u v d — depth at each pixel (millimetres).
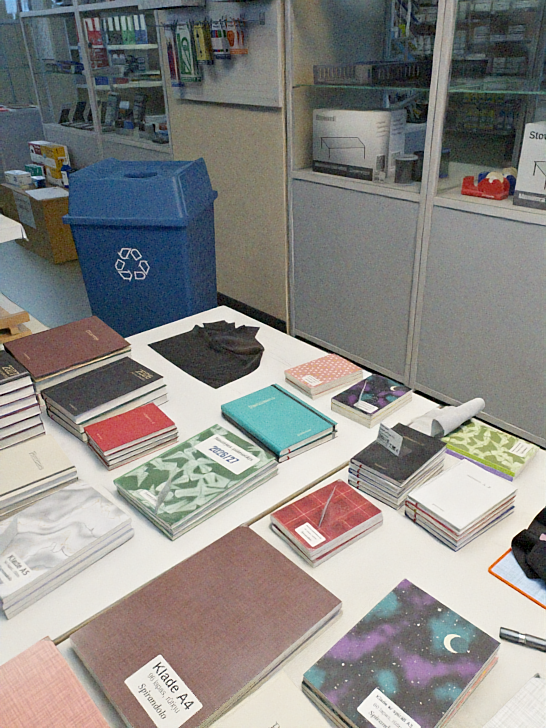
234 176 2881
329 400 1336
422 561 921
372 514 971
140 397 1289
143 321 2567
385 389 1312
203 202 2529
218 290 3331
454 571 902
